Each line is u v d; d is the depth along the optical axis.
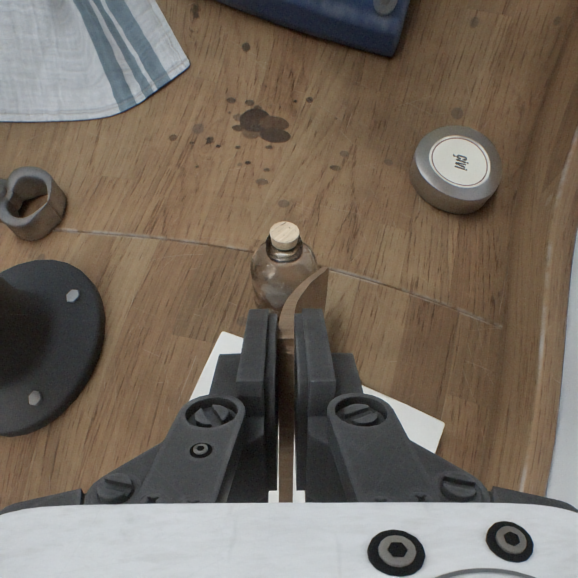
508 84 0.315
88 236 0.310
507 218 0.312
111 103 0.311
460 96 0.315
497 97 0.315
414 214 0.312
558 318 0.240
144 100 0.314
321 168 0.312
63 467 0.306
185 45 0.315
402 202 0.312
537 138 0.297
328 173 0.312
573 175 0.242
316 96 0.314
